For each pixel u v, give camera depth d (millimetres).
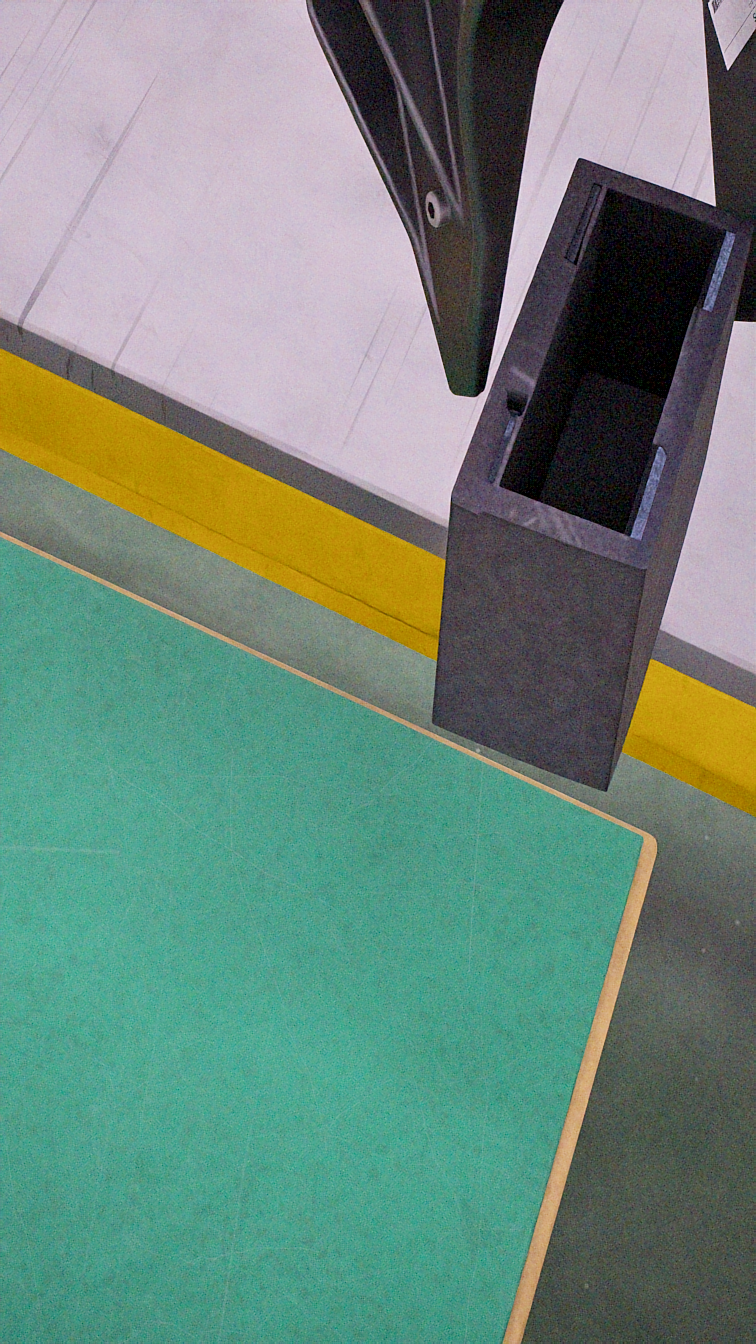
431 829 546
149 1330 477
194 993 519
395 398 673
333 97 740
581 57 758
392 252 705
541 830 548
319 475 662
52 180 713
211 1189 495
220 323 685
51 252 696
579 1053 517
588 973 528
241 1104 506
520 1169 502
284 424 666
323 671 1556
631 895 543
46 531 1605
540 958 530
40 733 554
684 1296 1336
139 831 541
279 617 1578
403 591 684
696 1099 1403
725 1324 1328
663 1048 1420
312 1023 517
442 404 673
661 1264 1345
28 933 525
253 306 690
